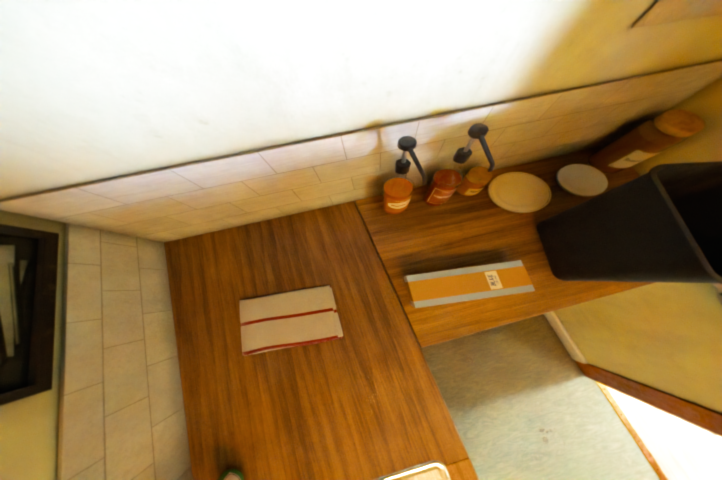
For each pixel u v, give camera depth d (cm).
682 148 59.9
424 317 56.2
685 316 74.1
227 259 61.4
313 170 46.4
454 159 45.1
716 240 41.7
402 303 57.4
